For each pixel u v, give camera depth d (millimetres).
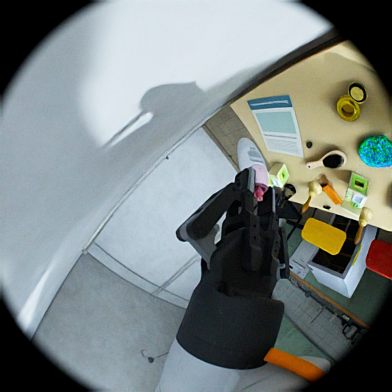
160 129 196
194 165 2450
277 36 68
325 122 279
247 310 56
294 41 103
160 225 2458
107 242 2198
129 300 1991
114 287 1978
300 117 353
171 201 2443
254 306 57
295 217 1858
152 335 1568
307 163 459
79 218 164
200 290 80
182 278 2817
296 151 486
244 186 129
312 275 1359
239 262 88
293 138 451
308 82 228
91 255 2118
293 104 336
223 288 77
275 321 52
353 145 230
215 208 93
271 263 93
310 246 1699
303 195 645
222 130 2106
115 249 2266
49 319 557
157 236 2476
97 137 63
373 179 207
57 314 696
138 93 59
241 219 108
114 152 111
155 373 850
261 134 598
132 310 1818
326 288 1055
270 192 151
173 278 2749
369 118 132
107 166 124
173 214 2495
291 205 1766
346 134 233
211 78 125
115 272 2329
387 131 98
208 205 91
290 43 109
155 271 2591
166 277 2693
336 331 673
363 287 616
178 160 2350
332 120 251
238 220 111
